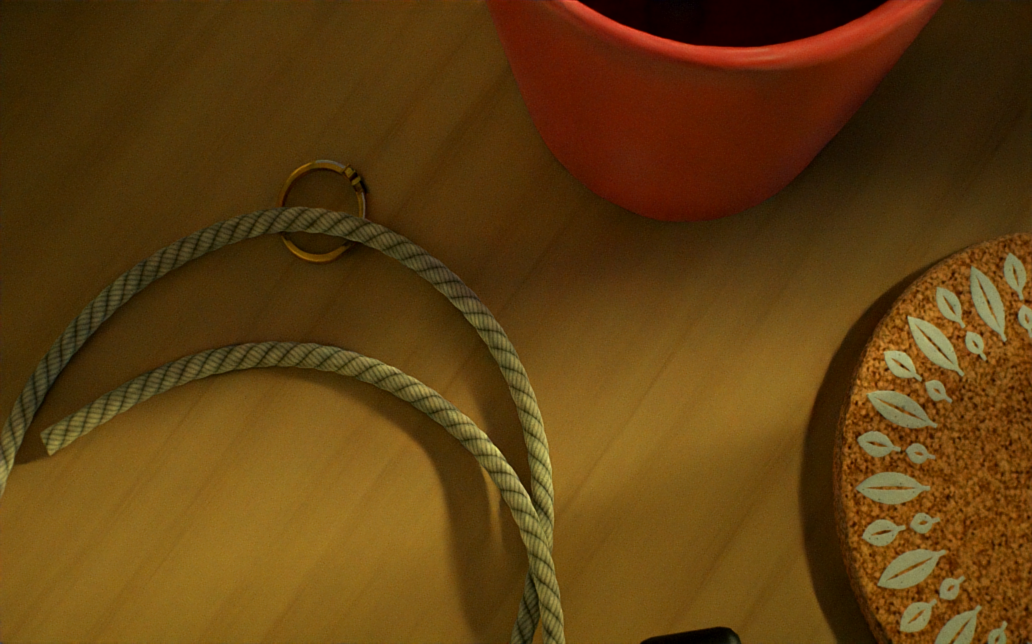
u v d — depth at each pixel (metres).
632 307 0.384
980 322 0.378
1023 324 0.377
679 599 0.366
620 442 0.375
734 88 0.300
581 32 0.298
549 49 0.316
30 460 0.374
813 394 0.378
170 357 0.381
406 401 0.378
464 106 0.397
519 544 0.369
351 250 0.388
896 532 0.364
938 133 0.396
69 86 0.399
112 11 0.404
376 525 0.370
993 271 0.381
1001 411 0.372
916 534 0.364
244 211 0.390
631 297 0.385
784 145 0.337
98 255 0.387
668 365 0.380
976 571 0.362
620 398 0.378
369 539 0.369
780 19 0.395
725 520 0.371
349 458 0.374
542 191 0.392
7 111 0.397
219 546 0.369
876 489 0.367
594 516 0.371
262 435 0.376
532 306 0.384
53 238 0.388
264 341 0.382
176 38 0.402
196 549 0.369
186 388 0.379
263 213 0.383
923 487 0.367
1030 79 0.399
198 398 0.378
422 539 0.369
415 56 0.401
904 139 0.395
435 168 0.393
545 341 0.382
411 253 0.381
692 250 0.388
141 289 0.383
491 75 0.400
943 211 0.390
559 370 0.380
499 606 0.365
